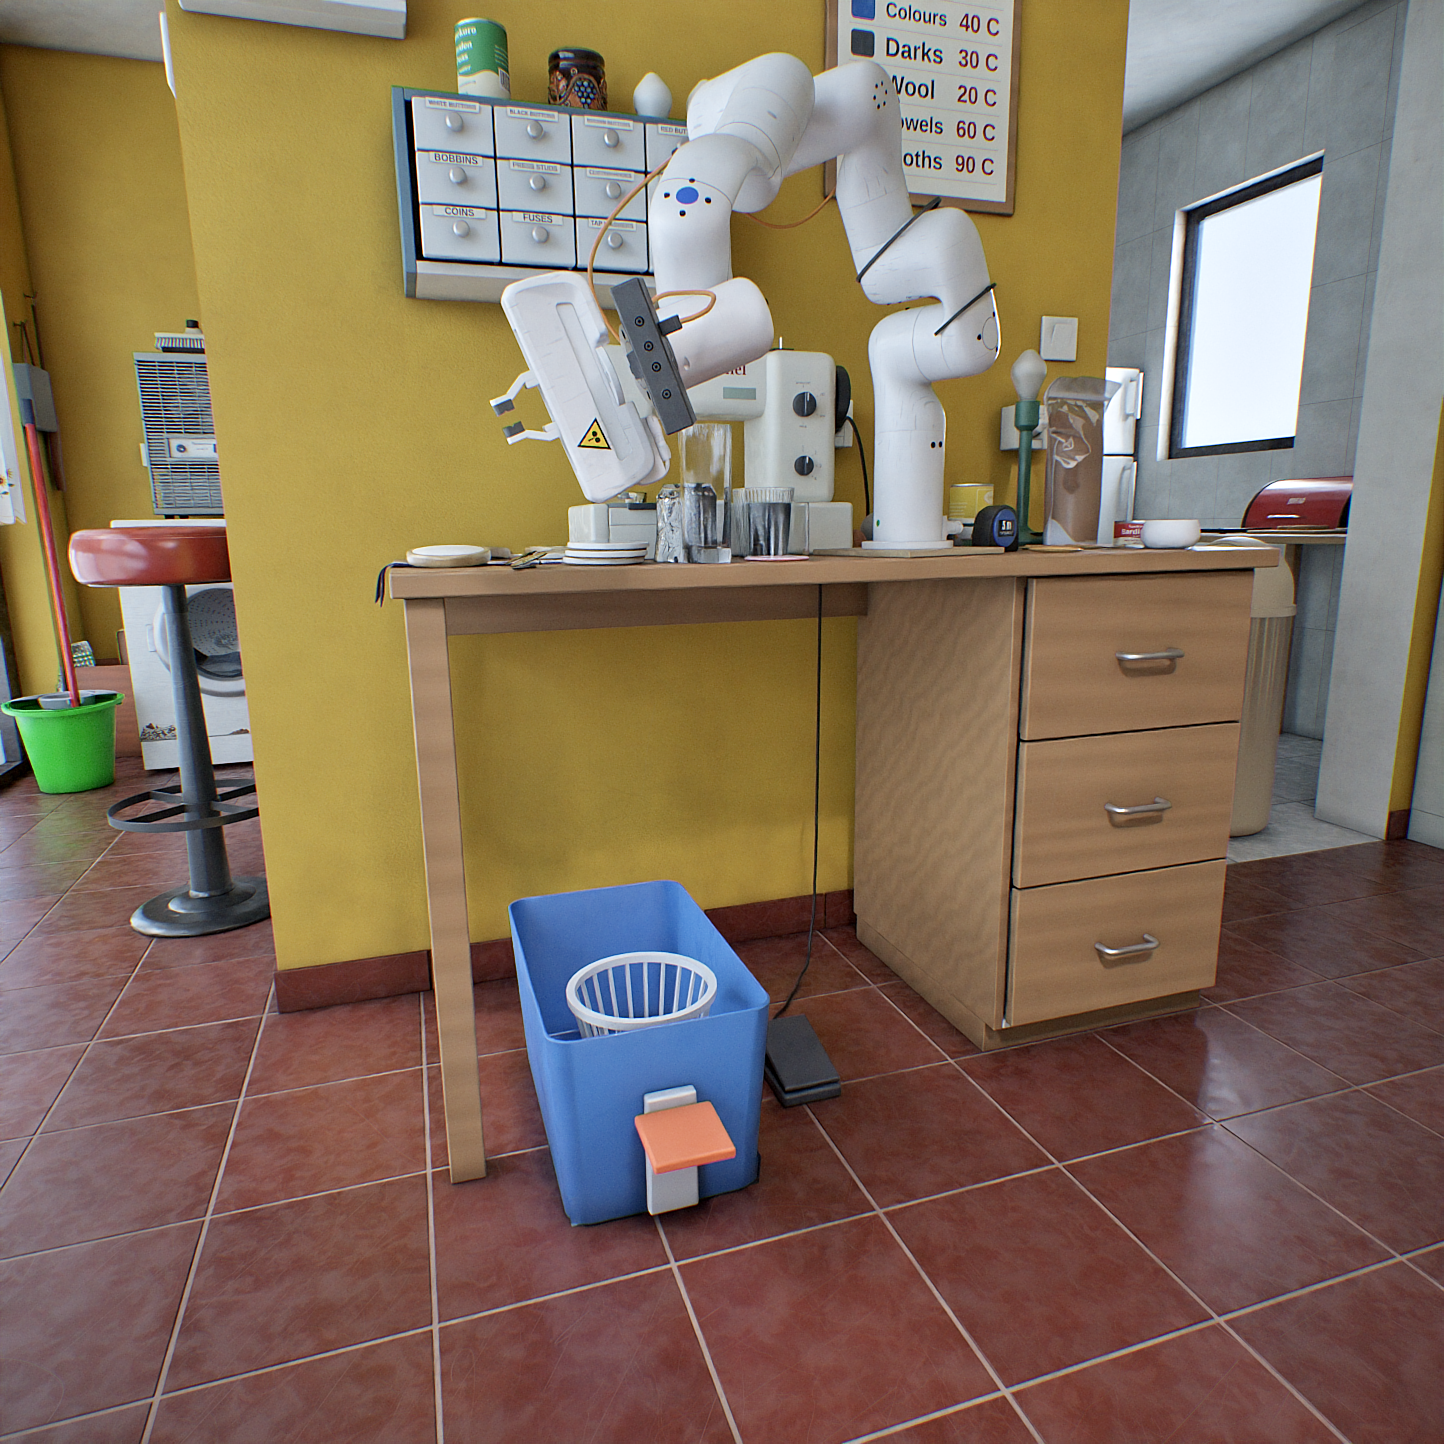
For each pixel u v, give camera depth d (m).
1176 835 1.453
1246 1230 1.095
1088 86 1.773
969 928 1.480
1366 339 3.206
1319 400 3.386
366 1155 1.250
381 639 1.567
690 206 0.844
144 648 3.173
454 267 1.352
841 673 1.841
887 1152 1.240
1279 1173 1.189
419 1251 1.082
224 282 1.405
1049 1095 1.358
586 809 1.732
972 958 1.479
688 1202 1.115
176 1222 1.135
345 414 1.488
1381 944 1.819
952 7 1.652
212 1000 1.671
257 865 2.344
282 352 1.446
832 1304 1.000
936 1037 1.515
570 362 0.854
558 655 1.664
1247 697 2.337
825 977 1.721
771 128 0.951
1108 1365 0.923
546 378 0.852
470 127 1.308
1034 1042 1.499
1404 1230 1.091
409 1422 0.875
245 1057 1.488
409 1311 1.000
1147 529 1.414
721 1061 1.115
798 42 1.596
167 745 3.251
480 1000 1.656
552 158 1.348
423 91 1.299
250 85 1.370
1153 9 3.137
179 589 1.932
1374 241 3.155
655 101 1.438
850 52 1.612
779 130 0.958
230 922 1.967
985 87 1.698
